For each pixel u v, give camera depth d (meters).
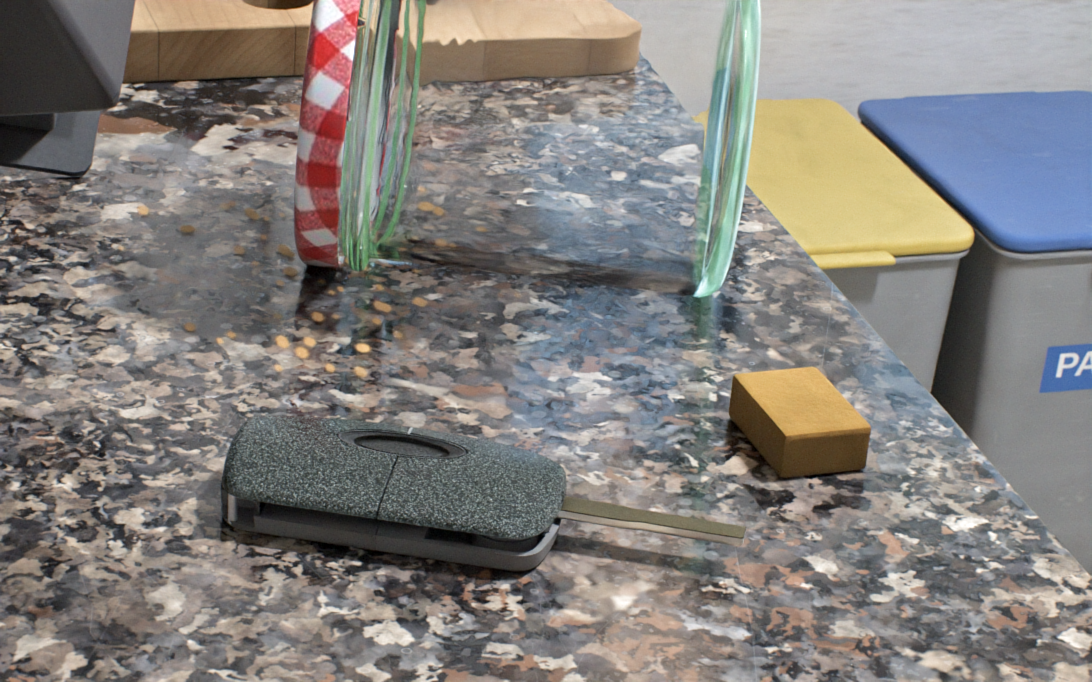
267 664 0.474
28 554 0.502
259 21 0.744
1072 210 2.167
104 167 0.679
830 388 0.568
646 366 0.597
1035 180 2.223
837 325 0.625
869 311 2.114
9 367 0.573
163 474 0.535
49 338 0.587
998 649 0.497
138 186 0.670
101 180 0.671
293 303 0.613
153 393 0.567
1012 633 0.503
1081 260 2.142
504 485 0.515
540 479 0.519
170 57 0.736
